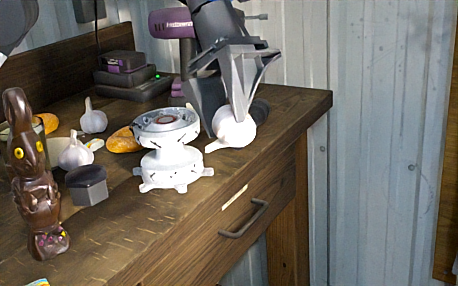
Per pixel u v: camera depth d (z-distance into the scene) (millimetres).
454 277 1180
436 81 1061
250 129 602
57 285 607
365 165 1244
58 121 1109
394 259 1299
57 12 1285
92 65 1355
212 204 789
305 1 1176
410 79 1109
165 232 695
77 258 654
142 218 730
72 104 1252
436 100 1076
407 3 1052
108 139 963
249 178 883
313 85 1248
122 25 1429
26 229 731
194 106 627
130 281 644
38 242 658
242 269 1635
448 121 1057
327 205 1355
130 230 704
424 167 1144
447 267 1180
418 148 1155
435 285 1260
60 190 834
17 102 581
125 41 1448
